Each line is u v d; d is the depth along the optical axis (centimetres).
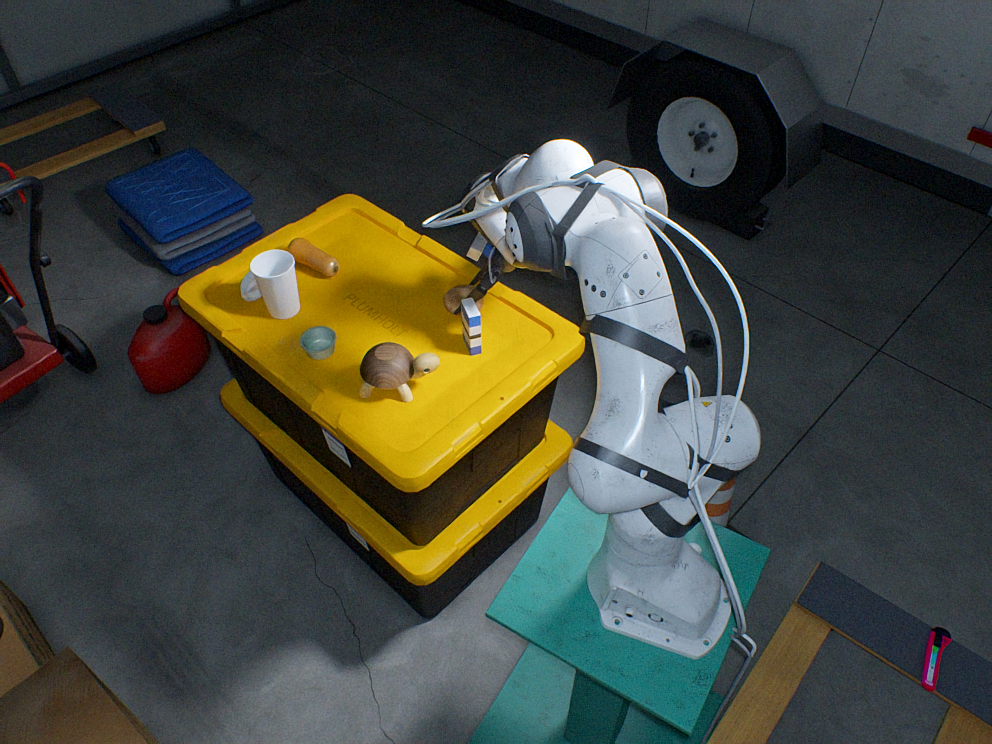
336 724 178.3
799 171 267.6
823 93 263.6
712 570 118.0
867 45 245.4
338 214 192.7
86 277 284.9
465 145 342.7
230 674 186.3
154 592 200.7
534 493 196.5
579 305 272.5
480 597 199.1
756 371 250.8
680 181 299.6
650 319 93.3
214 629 193.9
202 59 399.8
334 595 199.8
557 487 221.5
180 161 297.6
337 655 189.2
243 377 186.3
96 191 321.5
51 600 199.5
